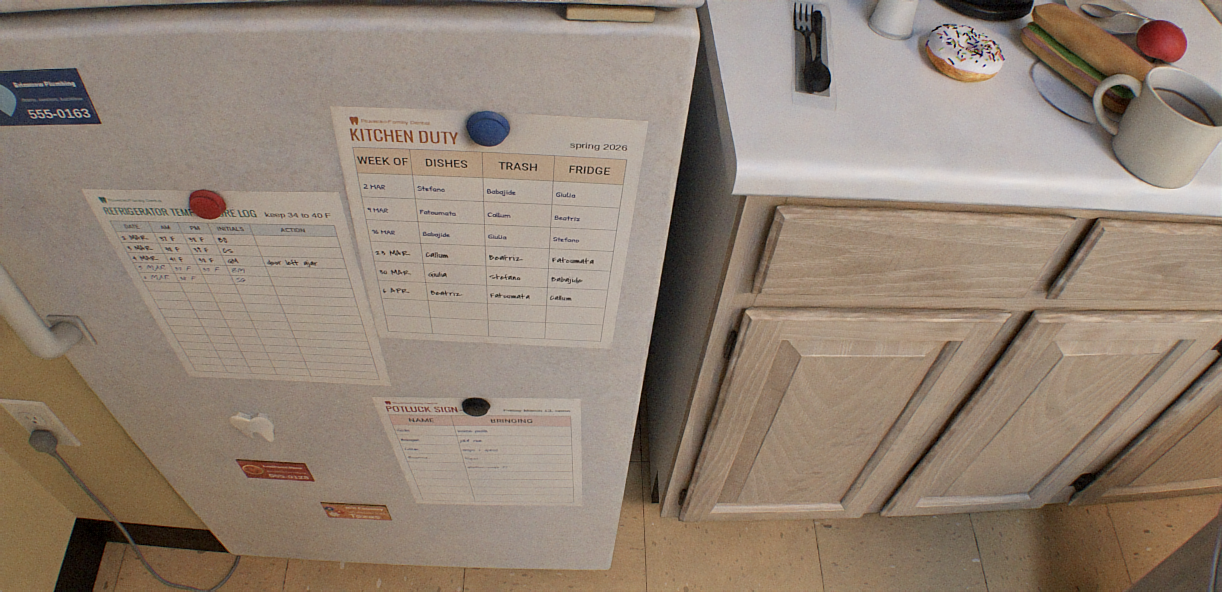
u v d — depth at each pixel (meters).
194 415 0.881
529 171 0.600
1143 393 1.023
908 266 0.801
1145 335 0.911
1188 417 1.088
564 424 0.891
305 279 0.693
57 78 0.516
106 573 1.286
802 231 0.759
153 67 0.516
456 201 0.623
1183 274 0.820
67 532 1.215
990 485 1.231
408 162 0.591
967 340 0.906
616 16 0.504
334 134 0.569
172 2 0.479
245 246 0.658
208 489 1.038
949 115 0.758
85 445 1.035
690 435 1.105
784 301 0.876
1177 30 0.818
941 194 0.716
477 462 0.962
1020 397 1.024
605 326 0.750
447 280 0.696
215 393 0.842
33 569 1.109
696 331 1.017
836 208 0.746
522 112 0.558
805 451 1.109
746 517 1.283
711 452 1.100
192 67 0.518
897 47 0.827
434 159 0.589
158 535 1.284
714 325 0.908
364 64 0.523
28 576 1.094
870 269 0.803
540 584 1.344
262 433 0.896
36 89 0.522
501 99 0.549
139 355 0.786
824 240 0.769
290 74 0.527
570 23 0.509
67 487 1.151
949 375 0.964
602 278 0.697
